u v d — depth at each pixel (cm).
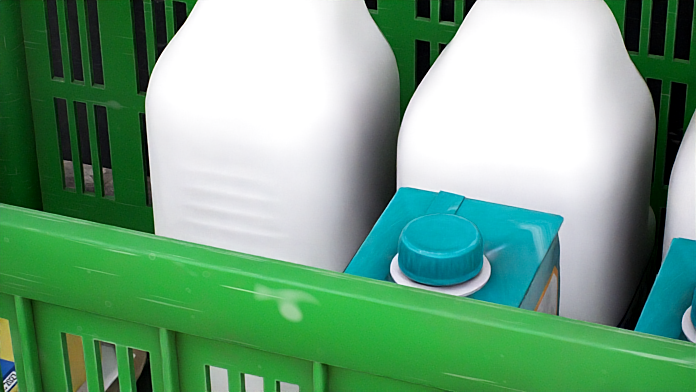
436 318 51.0
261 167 74.4
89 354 57.3
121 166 96.0
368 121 75.5
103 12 91.4
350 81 74.5
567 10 71.3
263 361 54.9
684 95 91.4
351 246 77.2
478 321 50.6
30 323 57.1
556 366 50.4
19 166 96.6
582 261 72.0
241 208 75.8
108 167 106.5
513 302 60.7
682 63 82.0
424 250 60.7
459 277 61.0
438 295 51.5
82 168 97.3
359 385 54.1
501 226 64.4
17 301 56.4
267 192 75.0
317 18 74.2
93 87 94.0
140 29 100.8
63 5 92.0
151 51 91.6
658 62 82.3
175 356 55.8
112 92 93.7
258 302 52.9
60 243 54.4
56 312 56.9
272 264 52.9
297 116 73.3
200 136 74.7
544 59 70.9
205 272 53.0
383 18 86.1
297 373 54.7
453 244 61.0
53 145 96.9
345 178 75.2
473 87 71.4
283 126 73.4
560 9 71.2
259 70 73.8
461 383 51.9
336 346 52.7
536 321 50.5
